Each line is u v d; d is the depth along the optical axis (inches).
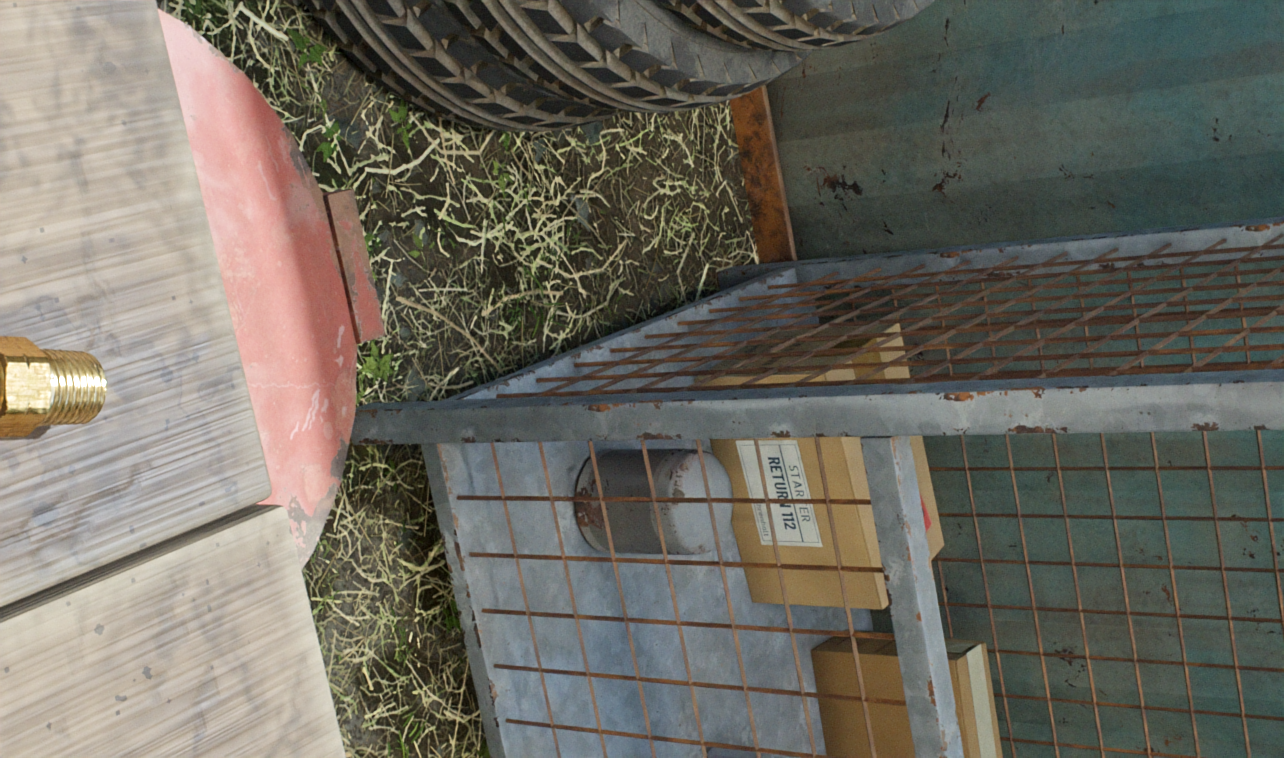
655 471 61.16
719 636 69.36
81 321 13.23
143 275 13.66
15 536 12.77
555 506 62.38
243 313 34.81
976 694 70.86
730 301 70.57
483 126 63.57
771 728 71.81
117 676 13.36
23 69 12.93
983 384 46.00
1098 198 69.66
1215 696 71.61
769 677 71.81
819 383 52.20
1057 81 69.22
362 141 61.36
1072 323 53.51
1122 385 43.10
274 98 58.48
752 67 58.81
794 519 68.16
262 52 58.16
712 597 69.10
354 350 37.55
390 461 61.89
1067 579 75.24
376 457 61.41
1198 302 53.21
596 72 55.82
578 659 63.06
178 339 13.89
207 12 56.53
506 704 60.21
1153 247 64.48
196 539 14.00
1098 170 68.73
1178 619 68.49
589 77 56.58
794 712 73.07
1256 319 67.41
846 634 50.52
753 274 75.40
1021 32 70.57
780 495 68.13
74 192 13.22
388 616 61.60
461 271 64.82
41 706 12.87
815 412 48.64
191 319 13.99
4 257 12.77
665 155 74.12
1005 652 73.57
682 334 64.93
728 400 50.37
